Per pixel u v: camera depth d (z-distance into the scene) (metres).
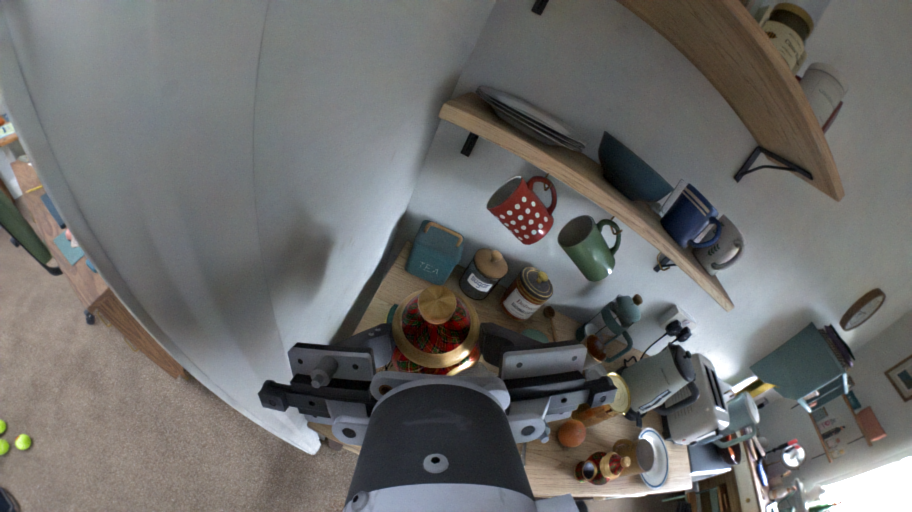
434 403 0.076
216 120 0.054
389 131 0.263
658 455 0.482
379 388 0.096
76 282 0.277
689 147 0.388
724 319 0.611
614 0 0.273
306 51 0.089
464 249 0.708
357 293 0.532
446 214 0.655
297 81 0.097
